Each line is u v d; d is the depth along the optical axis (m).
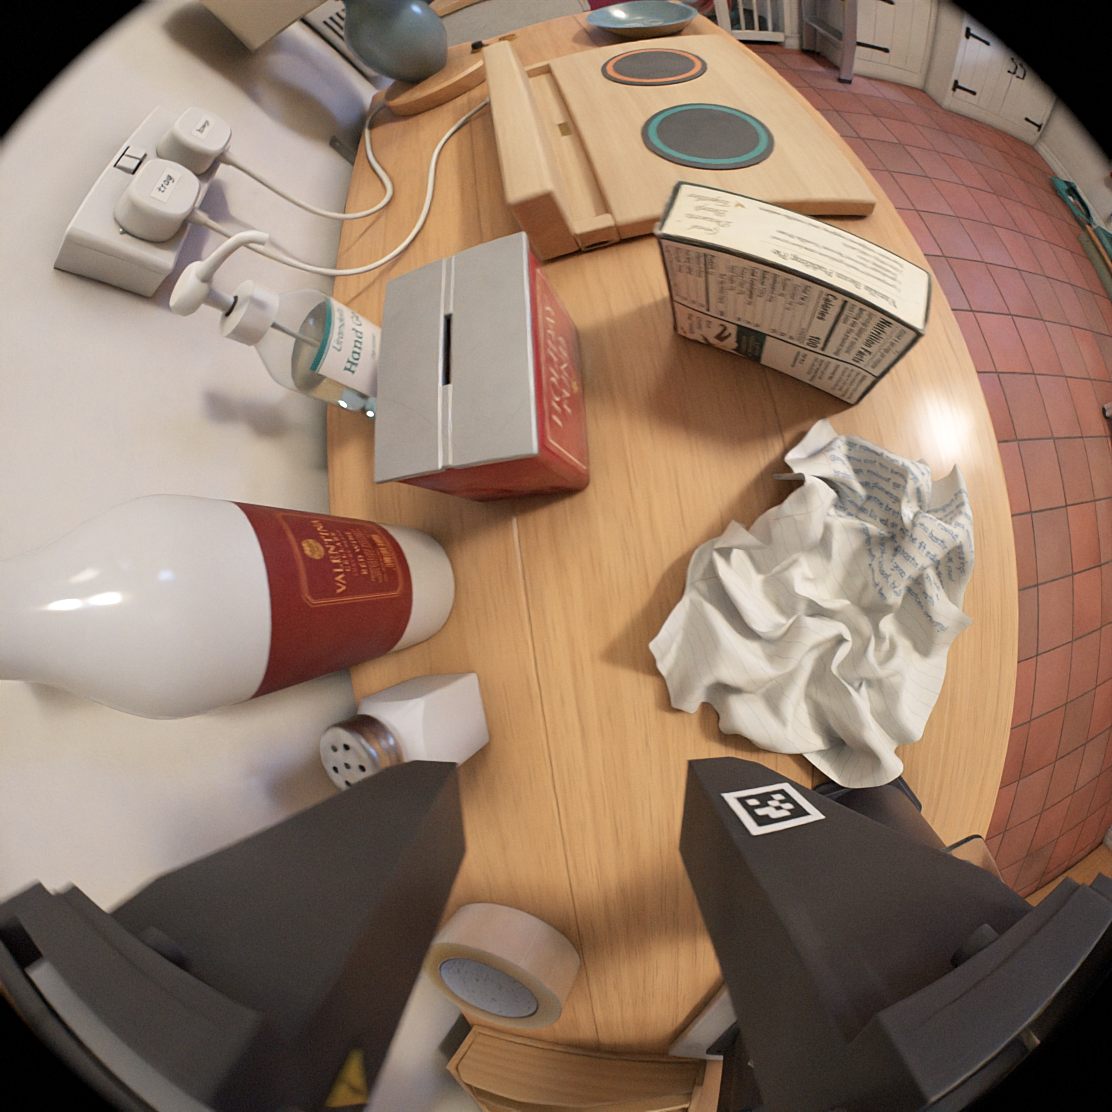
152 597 0.085
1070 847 0.410
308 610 0.142
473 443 0.149
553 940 0.226
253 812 0.198
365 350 0.216
